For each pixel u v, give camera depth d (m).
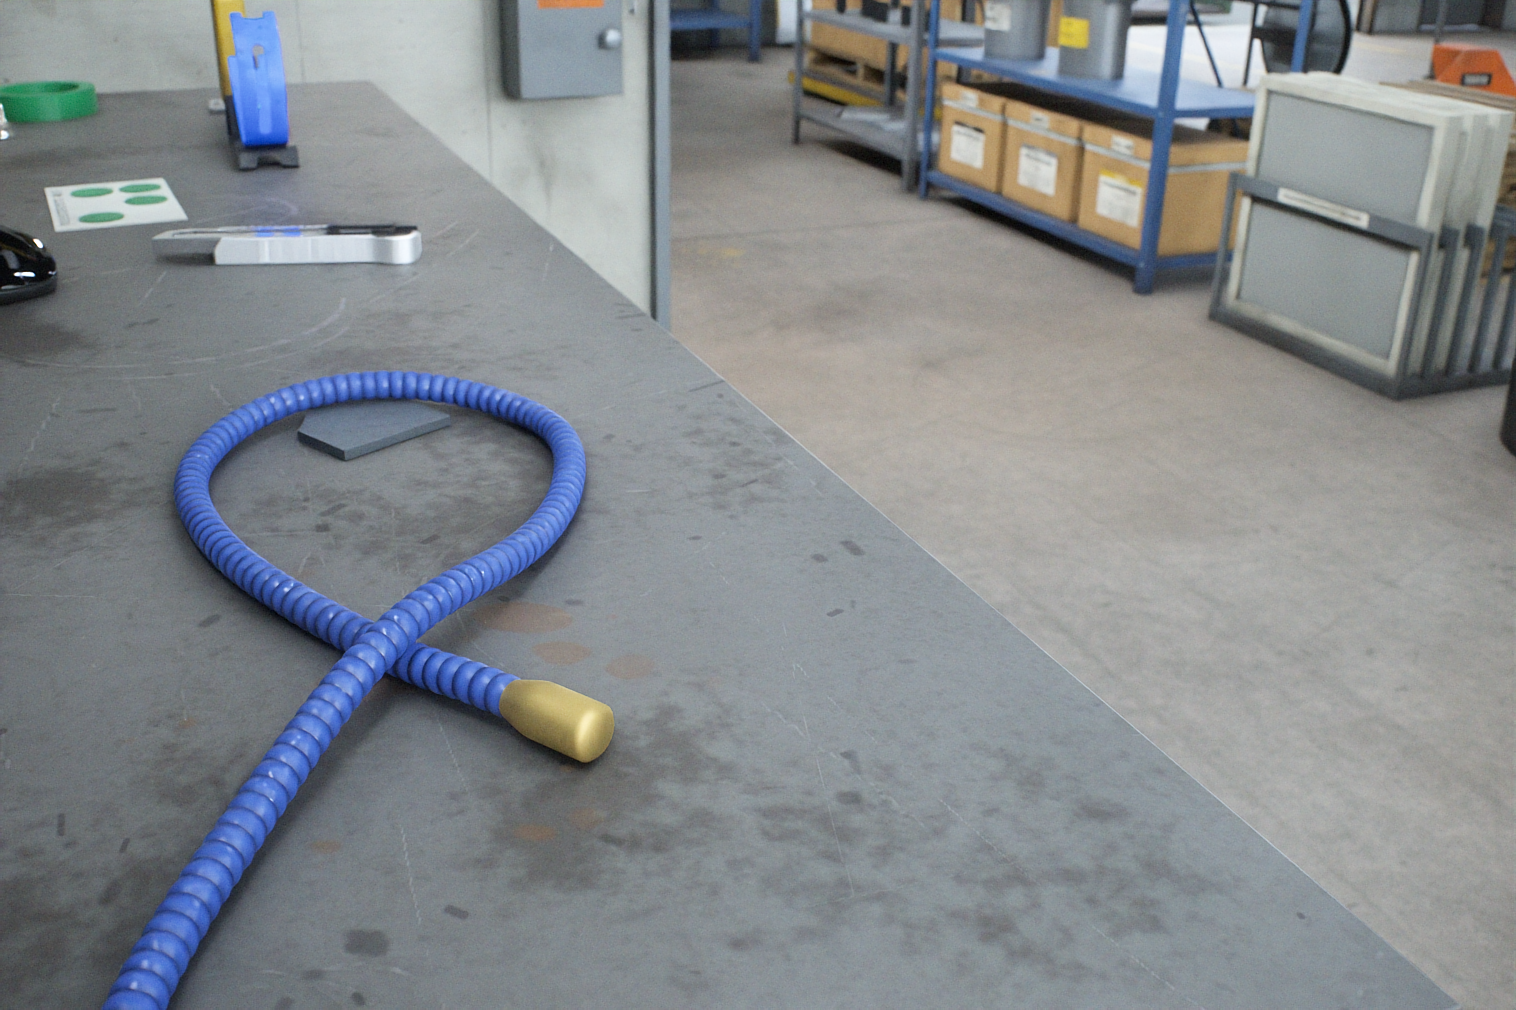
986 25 4.809
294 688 0.475
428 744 0.448
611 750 0.447
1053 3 6.515
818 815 0.419
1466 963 1.632
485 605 0.530
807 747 0.451
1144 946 0.371
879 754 0.448
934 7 4.909
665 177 2.958
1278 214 3.680
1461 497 2.853
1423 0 11.103
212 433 0.640
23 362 0.763
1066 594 2.442
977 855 0.404
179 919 0.352
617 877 0.392
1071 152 4.400
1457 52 6.334
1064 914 0.382
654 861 0.399
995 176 4.810
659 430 0.692
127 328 0.818
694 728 0.459
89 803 0.415
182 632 0.507
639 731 0.457
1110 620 2.362
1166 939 0.374
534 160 2.868
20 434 0.671
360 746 0.446
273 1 2.568
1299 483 2.899
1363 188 3.399
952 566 2.529
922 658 0.502
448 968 0.358
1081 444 3.064
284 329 0.822
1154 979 0.360
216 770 0.432
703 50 8.849
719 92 7.336
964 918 0.380
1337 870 1.784
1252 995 0.355
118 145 1.308
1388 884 1.760
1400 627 2.359
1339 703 2.141
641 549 0.575
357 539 0.577
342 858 0.396
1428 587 2.492
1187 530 2.684
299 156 1.272
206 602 0.527
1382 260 3.376
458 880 0.389
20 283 0.856
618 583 0.548
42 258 0.877
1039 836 0.412
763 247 4.505
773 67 8.222
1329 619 2.380
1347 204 3.461
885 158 5.853
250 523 0.589
